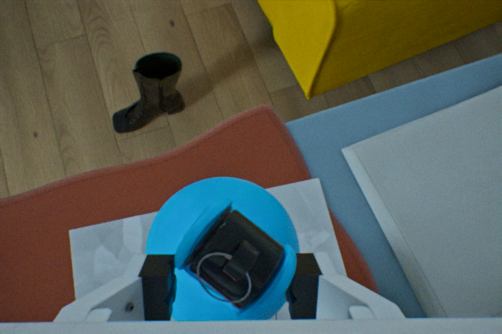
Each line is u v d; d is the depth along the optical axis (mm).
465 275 330
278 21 1087
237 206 157
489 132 371
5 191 1239
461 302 324
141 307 117
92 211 340
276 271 110
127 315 112
